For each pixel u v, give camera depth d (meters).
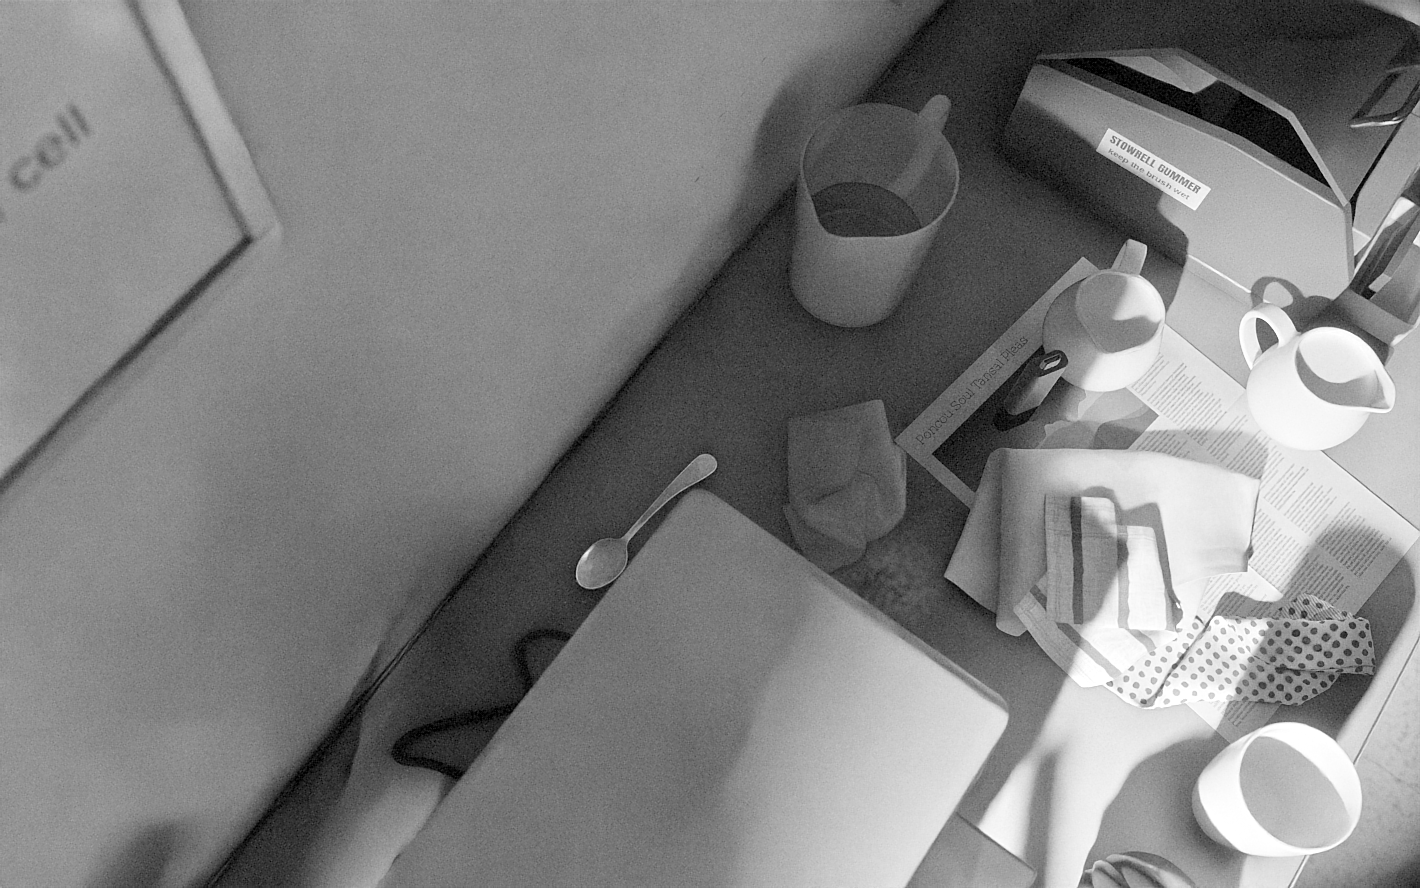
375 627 0.875
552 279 0.776
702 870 0.642
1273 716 0.956
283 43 0.441
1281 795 0.918
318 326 0.573
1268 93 0.911
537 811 0.650
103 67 0.372
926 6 1.151
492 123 0.599
